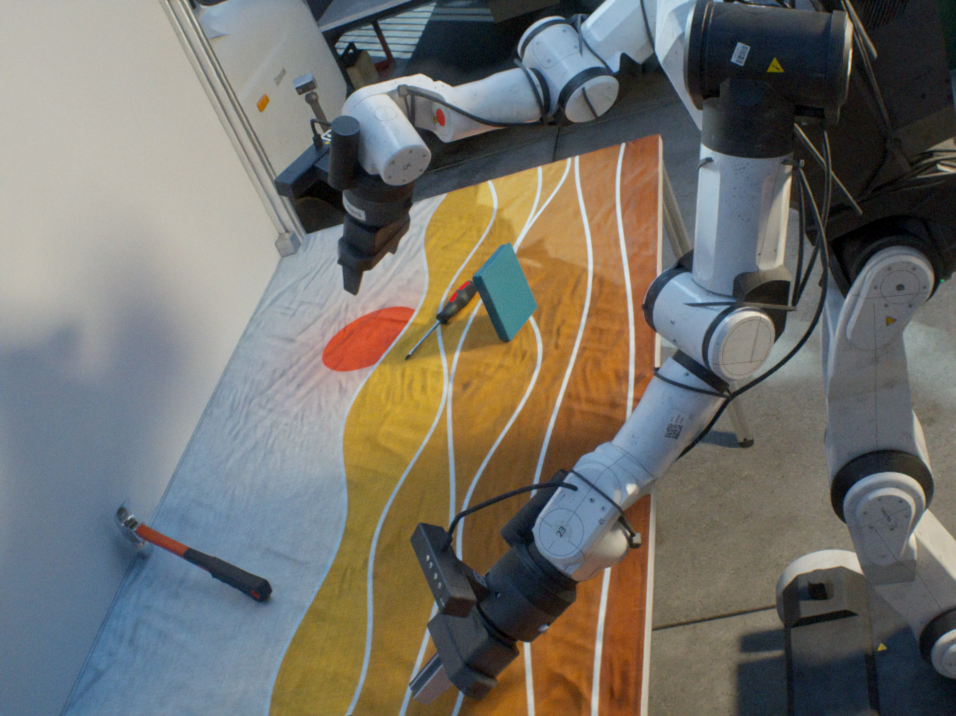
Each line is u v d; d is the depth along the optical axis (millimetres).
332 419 1966
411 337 2088
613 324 1882
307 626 1566
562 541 1220
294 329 2283
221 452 2015
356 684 1443
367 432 1895
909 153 1291
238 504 1866
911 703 1823
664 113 4434
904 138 1269
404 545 1631
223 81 2429
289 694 1470
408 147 1413
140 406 1971
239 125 2456
